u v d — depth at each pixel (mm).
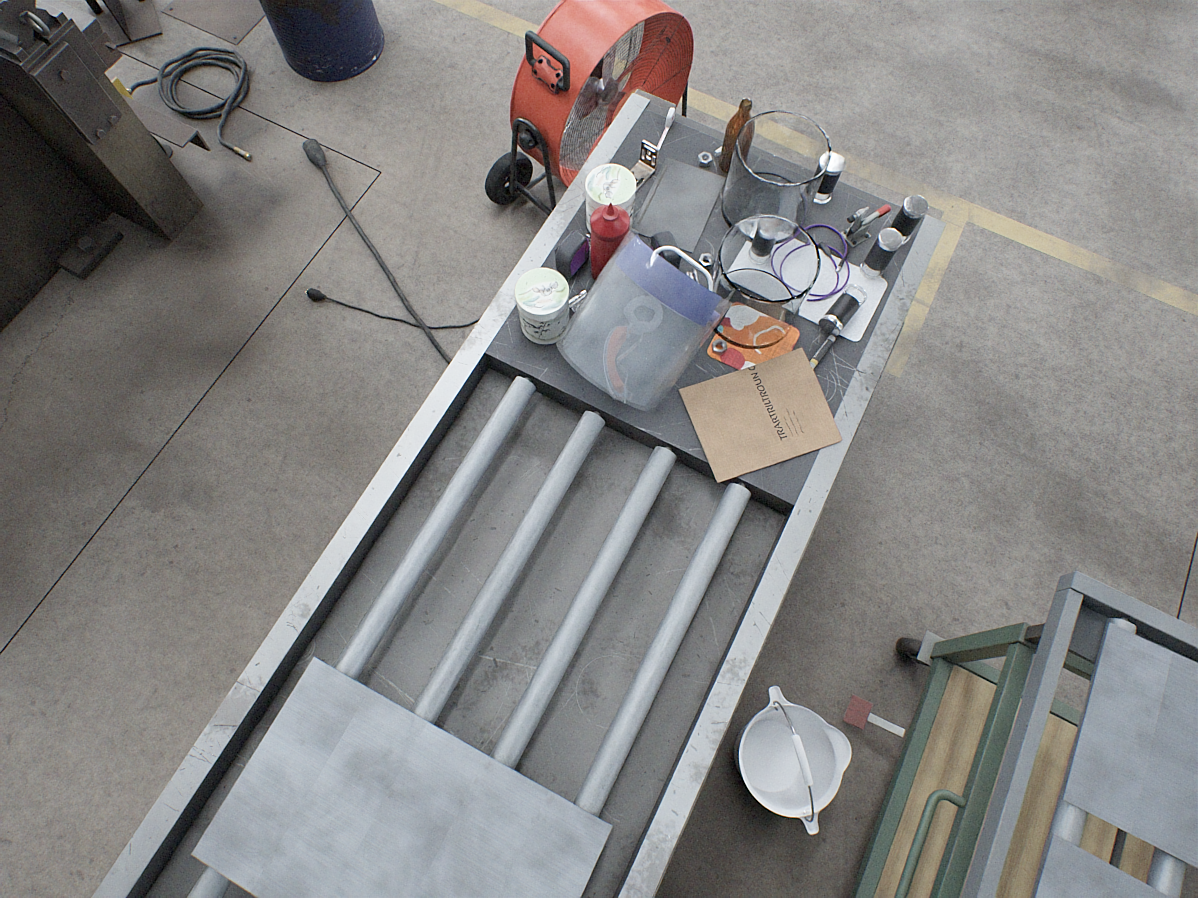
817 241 1724
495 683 1443
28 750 2180
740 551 1541
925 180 2956
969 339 2704
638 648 1469
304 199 2887
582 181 1776
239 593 2349
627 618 1490
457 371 1594
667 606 1499
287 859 1253
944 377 2648
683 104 2802
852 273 1691
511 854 1260
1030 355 2684
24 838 2100
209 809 1359
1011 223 2886
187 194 2772
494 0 3276
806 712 2000
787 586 1440
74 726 2205
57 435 2529
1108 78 3158
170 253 2792
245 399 2585
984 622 2345
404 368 2635
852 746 2212
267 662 1378
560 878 1250
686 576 1447
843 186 1789
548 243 1713
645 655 1401
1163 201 2933
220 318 2697
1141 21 3278
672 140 1823
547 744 1405
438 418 1555
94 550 2392
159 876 1321
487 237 2835
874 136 3031
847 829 2133
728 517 1479
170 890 1313
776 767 2166
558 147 2372
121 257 2783
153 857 1270
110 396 2583
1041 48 3214
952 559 2415
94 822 2116
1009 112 3085
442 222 2857
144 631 2304
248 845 1261
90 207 2755
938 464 2531
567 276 1665
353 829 1269
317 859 1253
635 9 2253
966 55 3195
